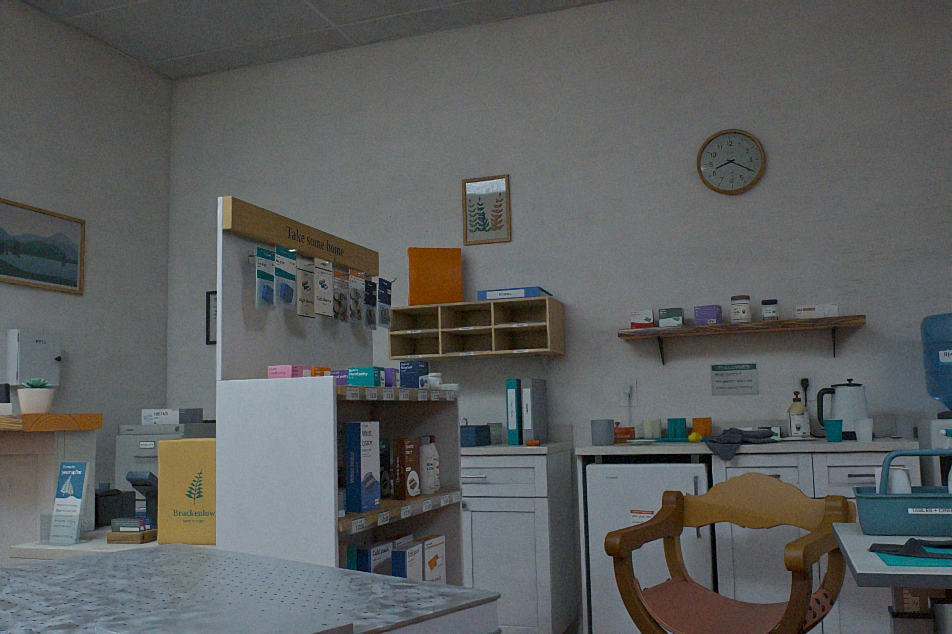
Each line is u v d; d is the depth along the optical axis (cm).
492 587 362.0
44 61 411.6
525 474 362.3
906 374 359.8
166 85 498.3
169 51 463.0
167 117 497.6
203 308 479.6
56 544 218.5
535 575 356.5
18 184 392.7
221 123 488.3
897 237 366.3
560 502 377.9
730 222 390.1
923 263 361.9
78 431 242.1
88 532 241.2
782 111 387.3
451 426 265.9
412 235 441.7
